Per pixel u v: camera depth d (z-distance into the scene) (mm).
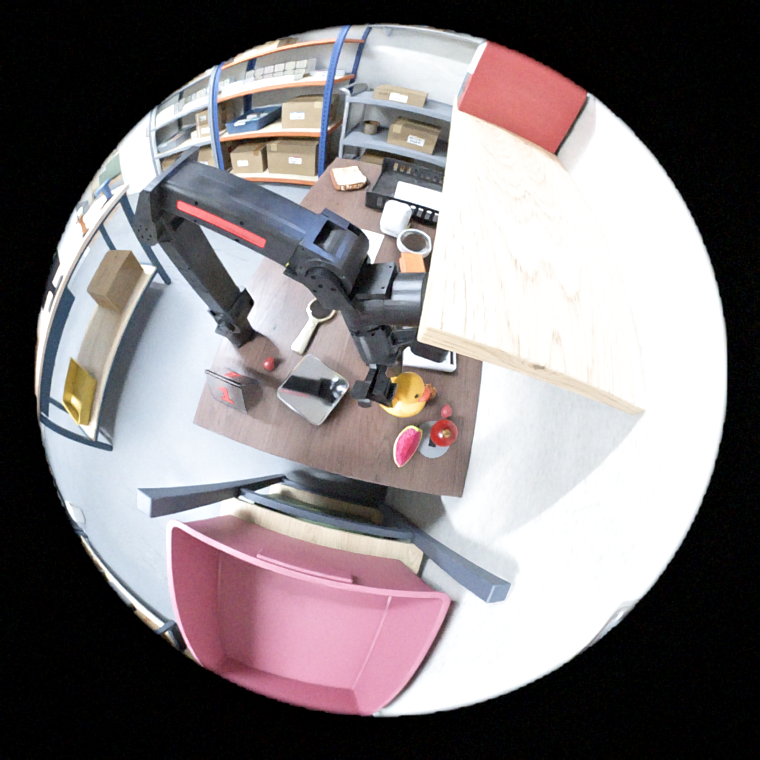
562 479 275
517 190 227
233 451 1148
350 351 590
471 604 320
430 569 528
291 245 235
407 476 526
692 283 94
